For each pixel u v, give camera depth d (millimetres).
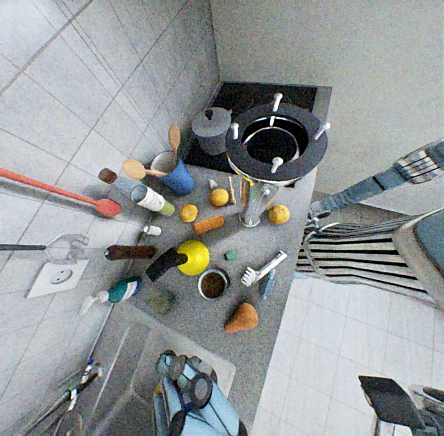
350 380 917
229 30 506
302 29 444
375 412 81
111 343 425
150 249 463
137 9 272
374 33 400
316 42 461
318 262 567
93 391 394
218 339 381
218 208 493
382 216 1170
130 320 436
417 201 867
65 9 190
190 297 427
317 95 558
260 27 473
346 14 387
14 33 161
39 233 241
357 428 842
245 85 641
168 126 466
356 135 710
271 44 505
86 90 243
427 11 337
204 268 441
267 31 476
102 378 400
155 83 367
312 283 1131
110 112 291
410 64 428
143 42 304
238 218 470
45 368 311
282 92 588
